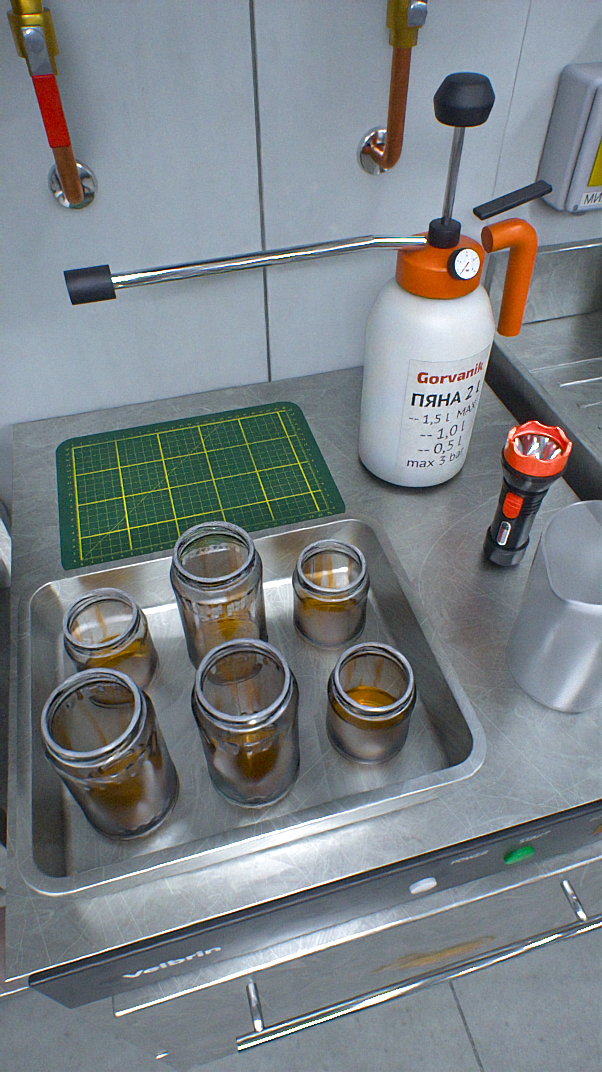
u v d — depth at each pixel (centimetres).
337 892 48.4
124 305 76.5
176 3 58.3
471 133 73.1
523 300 65.5
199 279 76.6
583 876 63.1
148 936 45.1
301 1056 107.5
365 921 56.5
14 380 79.4
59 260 71.0
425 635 53.4
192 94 63.5
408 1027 109.9
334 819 47.3
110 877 41.6
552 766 52.8
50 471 76.6
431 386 63.5
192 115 64.7
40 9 52.2
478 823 49.9
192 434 80.5
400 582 57.0
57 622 60.2
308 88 65.7
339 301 83.5
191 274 54.0
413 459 70.4
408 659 57.8
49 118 55.6
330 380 88.2
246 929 48.9
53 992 47.1
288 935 53.9
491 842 50.4
